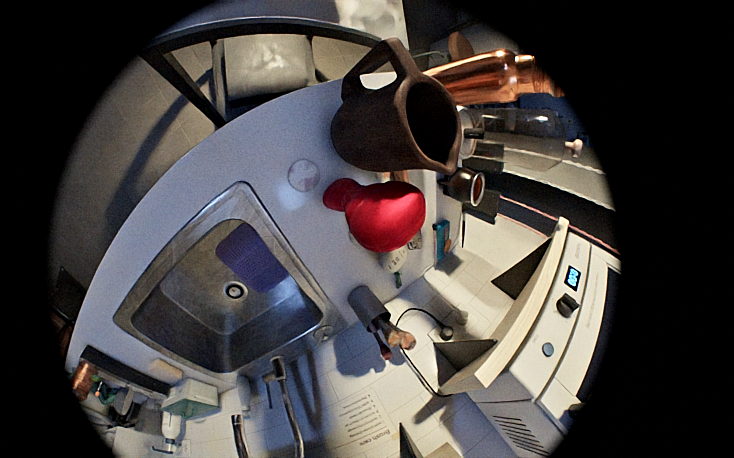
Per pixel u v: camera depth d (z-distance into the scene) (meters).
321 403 0.384
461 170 0.299
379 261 0.419
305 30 0.121
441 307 0.448
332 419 0.338
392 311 0.519
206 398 0.365
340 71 0.683
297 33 0.127
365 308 0.387
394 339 0.294
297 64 0.425
